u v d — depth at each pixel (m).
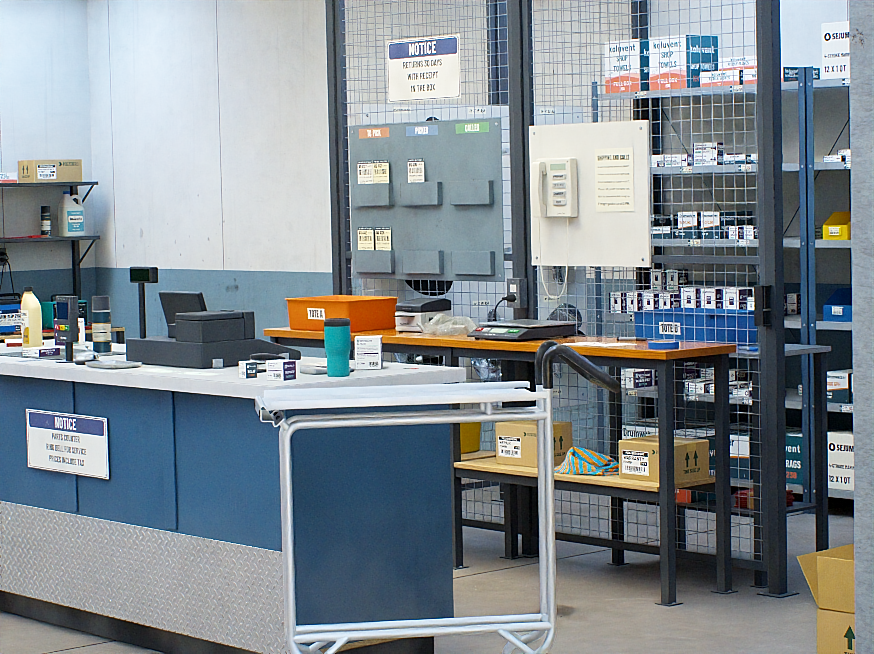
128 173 14.300
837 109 9.926
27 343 7.974
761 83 7.641
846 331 9.960
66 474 7.238
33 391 7.380
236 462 6.526
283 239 13.091
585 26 11.093
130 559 6.985
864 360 4.531
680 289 10.124
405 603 6.655
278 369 6.445
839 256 9.969
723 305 9.930
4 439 7.545
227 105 13.434
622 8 10.893
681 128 10.646
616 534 8.412
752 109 10.302
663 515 7.579
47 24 14.355
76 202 14.494
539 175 8.372
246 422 6.476
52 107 14.403
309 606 6.403
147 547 6.907
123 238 14.391
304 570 6.386
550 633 5.980
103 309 7.643
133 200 14.275
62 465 7.248
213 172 13.587
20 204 14.265
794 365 10.200
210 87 13.557
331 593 6.457
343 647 6.495
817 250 10.062
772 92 7.592
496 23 10.040
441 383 6.694
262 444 6.422
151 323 14.197
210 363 6.943
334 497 6.453
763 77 7.617
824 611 5.911
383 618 6.598
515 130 8.573
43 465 7.339
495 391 6.089
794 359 10.198
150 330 14.210
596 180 8.247
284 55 12.976
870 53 4.472
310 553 6.399
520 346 8.041
